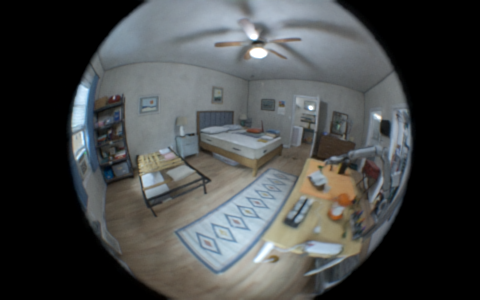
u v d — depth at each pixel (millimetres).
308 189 796
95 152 582
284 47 1515
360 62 597
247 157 2366
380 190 564
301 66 2222
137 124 1866
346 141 2378
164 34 782
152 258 324
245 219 1266
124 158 1399
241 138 2883
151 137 2259
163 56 1576
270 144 2650
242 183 2086
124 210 744
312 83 3085
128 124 1649
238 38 1398
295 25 725
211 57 2232
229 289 240
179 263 458
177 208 1285
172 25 632
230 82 3928
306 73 2603
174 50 1485
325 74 2140
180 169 1531
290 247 336
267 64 2603
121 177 1310
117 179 1201
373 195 731
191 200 1512
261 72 3379
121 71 944
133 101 1614
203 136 3254
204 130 3224
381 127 808
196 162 2789
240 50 1904
